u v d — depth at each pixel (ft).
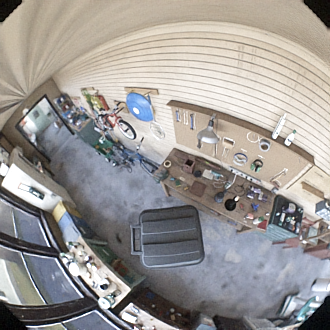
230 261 5.499
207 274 5.372
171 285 5.332
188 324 2.687
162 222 4.062
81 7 0.170
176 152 6.764
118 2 0.265
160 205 8.371
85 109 10.535
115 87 5.736
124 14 0.529
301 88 1.461
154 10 0.595
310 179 2.602
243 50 1.864
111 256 6.050
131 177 9.980
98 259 4.472
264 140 3.171
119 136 10.659
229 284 4.635
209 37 2.059
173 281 5.472
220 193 4.794
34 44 0.213
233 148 4.441
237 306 3.461
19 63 0.249
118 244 7.221
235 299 3.855
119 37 3.040
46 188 6.417
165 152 8.133
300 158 2.577
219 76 2.839
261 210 4.332
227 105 3.414
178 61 3.134
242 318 2.641
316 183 2.416
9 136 7.243
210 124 3.616
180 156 6.580
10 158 4.470
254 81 2.323
